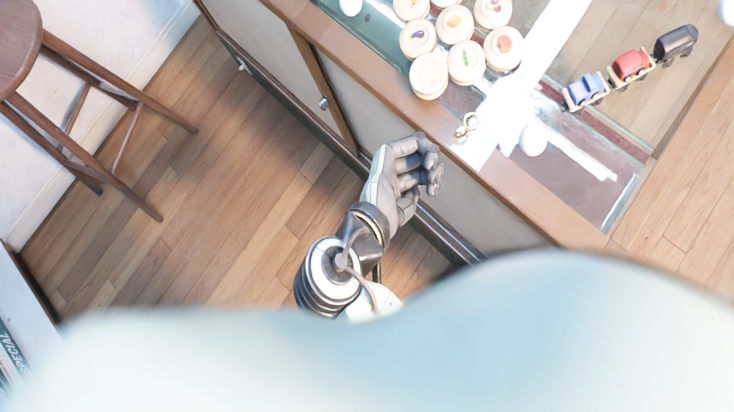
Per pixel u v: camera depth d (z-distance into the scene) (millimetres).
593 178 1388
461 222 1280
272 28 1195
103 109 2132
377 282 641
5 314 1928
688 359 77
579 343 81
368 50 907
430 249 1746
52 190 2124
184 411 66
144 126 2174
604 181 1379
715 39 1719
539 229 763
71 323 1992
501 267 111
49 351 73
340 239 577
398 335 96
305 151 1962
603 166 1391
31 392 69
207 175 2035
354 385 80
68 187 2179
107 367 70
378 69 891
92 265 2044
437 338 92
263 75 1739
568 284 95
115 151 2174
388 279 1751
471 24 843
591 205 1370
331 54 924
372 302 554
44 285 2070
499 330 88
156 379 69
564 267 102
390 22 1073
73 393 68
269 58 1501
